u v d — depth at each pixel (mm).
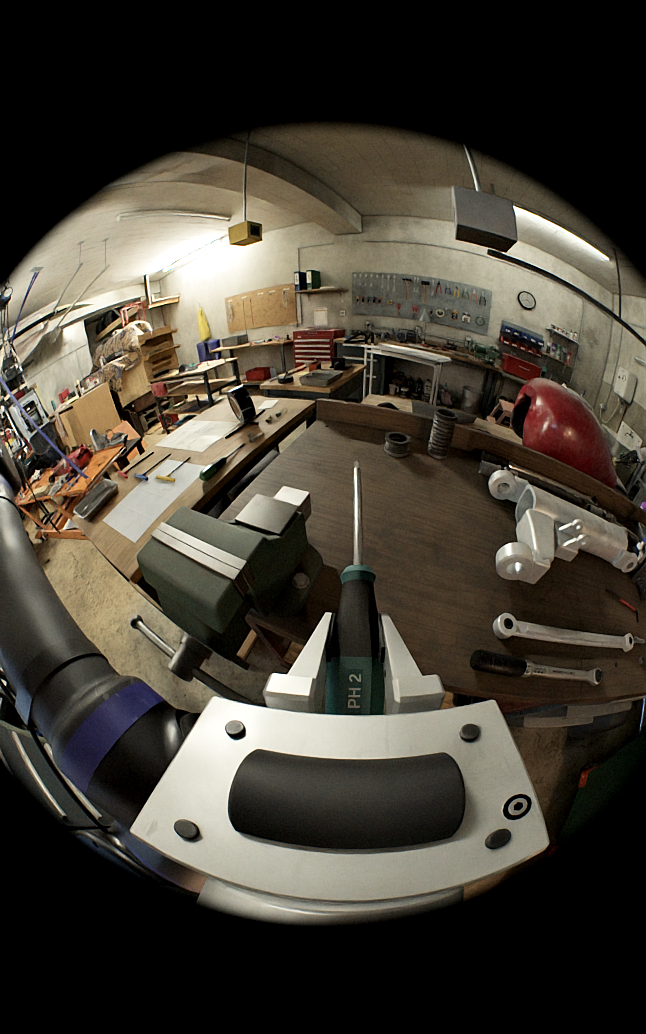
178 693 910
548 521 355
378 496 516
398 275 2049
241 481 1006
